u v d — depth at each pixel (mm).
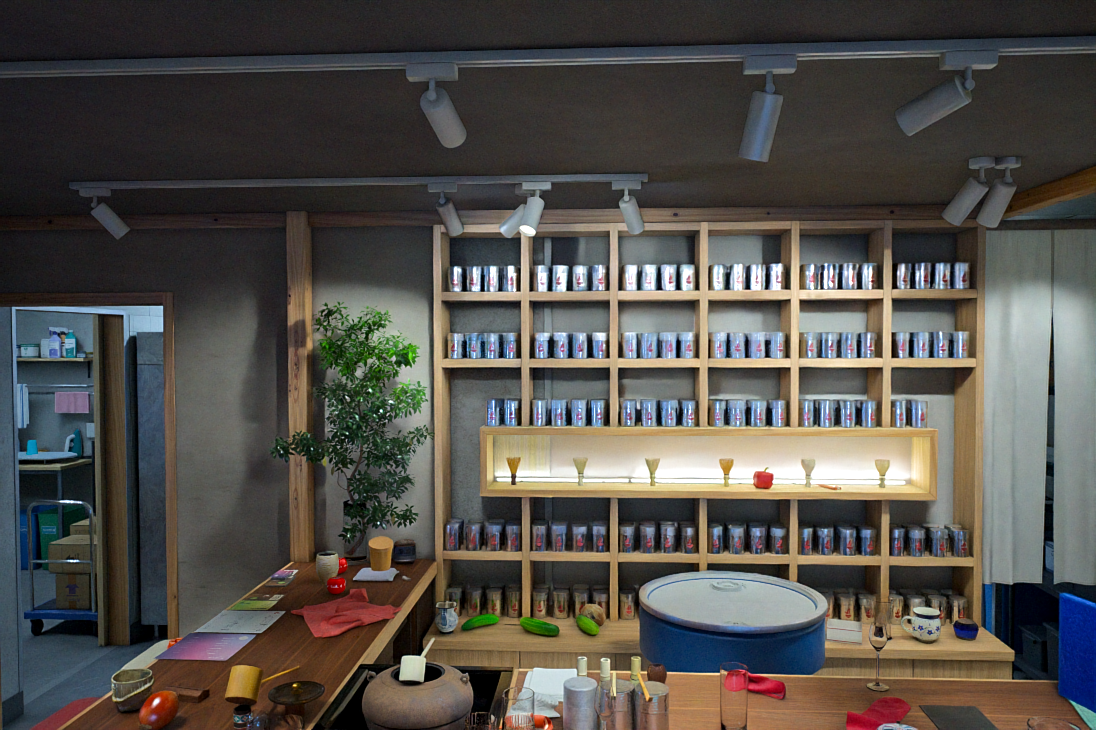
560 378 3629
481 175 2690
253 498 3553
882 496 3305
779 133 2149
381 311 3497
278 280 3520
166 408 3559
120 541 5183
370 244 3491
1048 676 4331
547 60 1524
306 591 3061
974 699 2131
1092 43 1459
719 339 3386
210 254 3534
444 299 3441
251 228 3520
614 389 3408
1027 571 3455
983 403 3320
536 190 2694
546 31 1433
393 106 1892
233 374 3543
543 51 1518
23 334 7369
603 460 3570
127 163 2494
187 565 3580
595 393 3622
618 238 3597
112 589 5195
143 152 2348
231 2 1307
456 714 2043
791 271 3351
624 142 2243
